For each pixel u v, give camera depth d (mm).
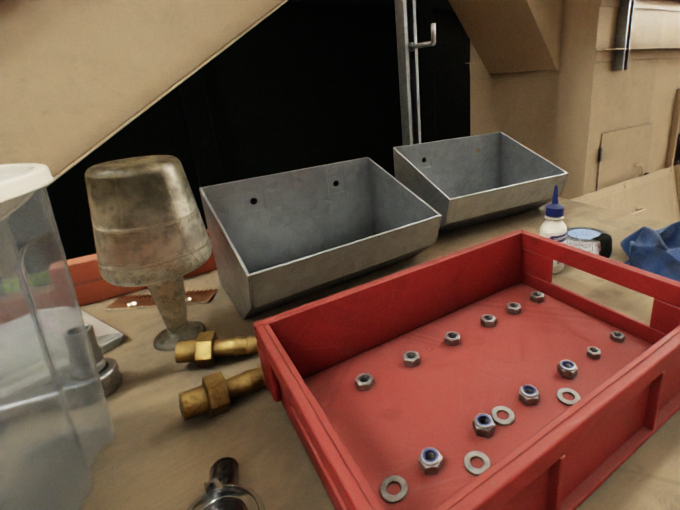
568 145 1774
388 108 2319
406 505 224
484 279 426
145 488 256
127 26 929
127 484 260
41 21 850
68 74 892
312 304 324
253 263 537
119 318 456
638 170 1971
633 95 1804
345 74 2130
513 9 1613
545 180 641
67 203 1619
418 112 1142
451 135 2621
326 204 582
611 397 215
